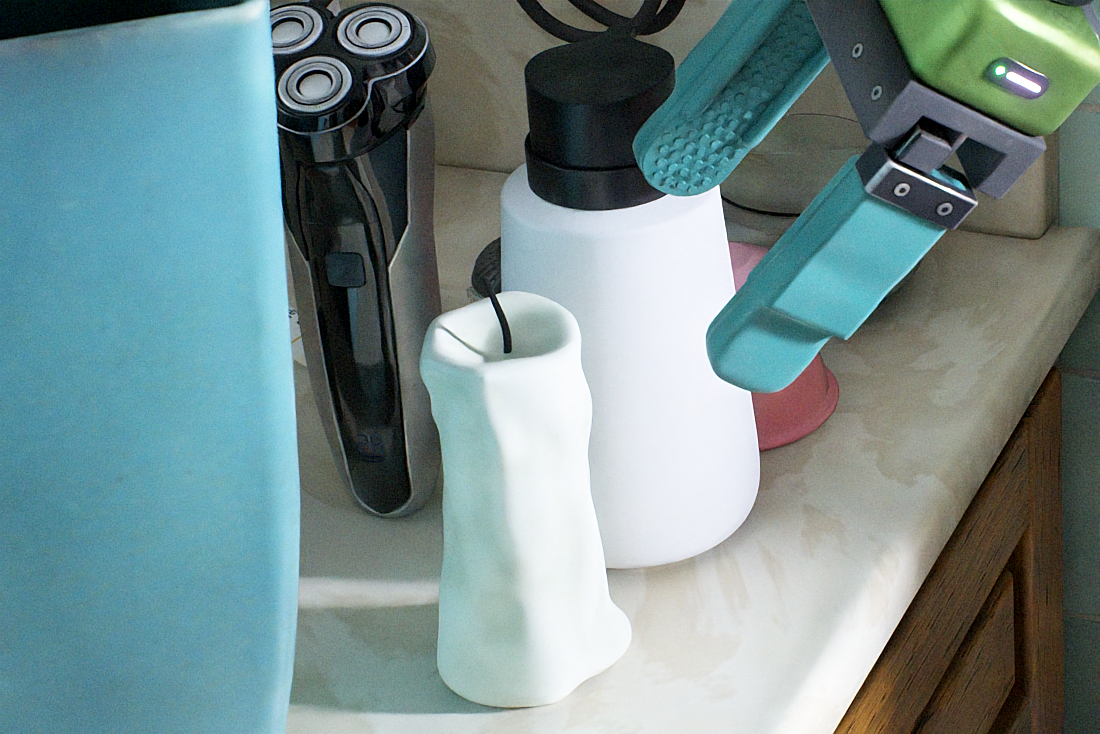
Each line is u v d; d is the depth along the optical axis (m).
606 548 1.009
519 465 0.927
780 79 0.925
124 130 0.715
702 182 0.943
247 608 0.790
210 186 0.728
